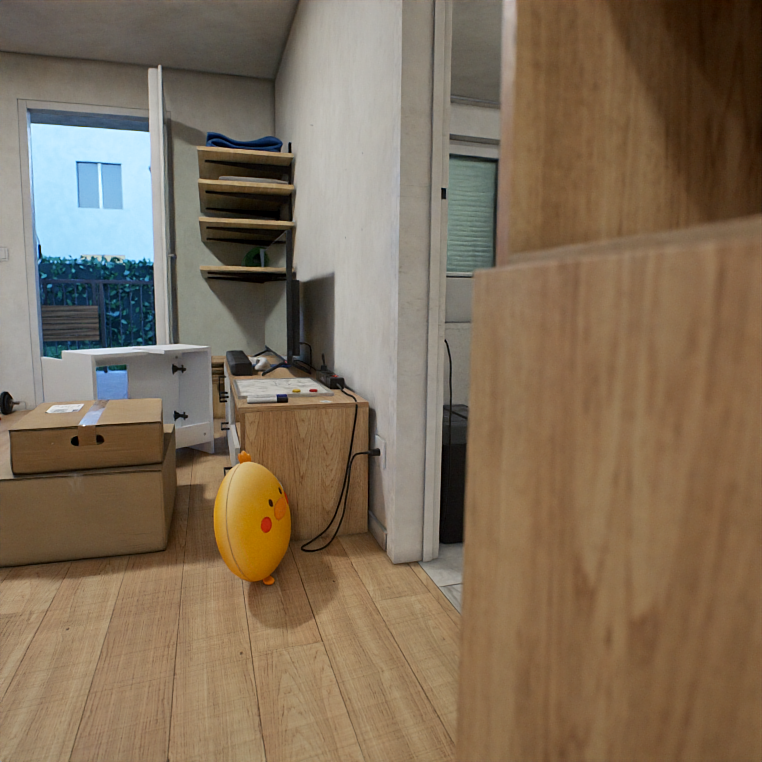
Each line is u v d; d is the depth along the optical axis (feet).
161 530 5.474
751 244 0.639
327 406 5.766
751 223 0.709
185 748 3.039
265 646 4.012
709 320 0.699
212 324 13.739
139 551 5.437
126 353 7.825
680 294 0.743
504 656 1.235
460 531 5.817
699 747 0.724
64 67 12.013
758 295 0.633
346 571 5.185
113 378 18.369
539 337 1.071
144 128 18.799
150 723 3.218
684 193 1.426
